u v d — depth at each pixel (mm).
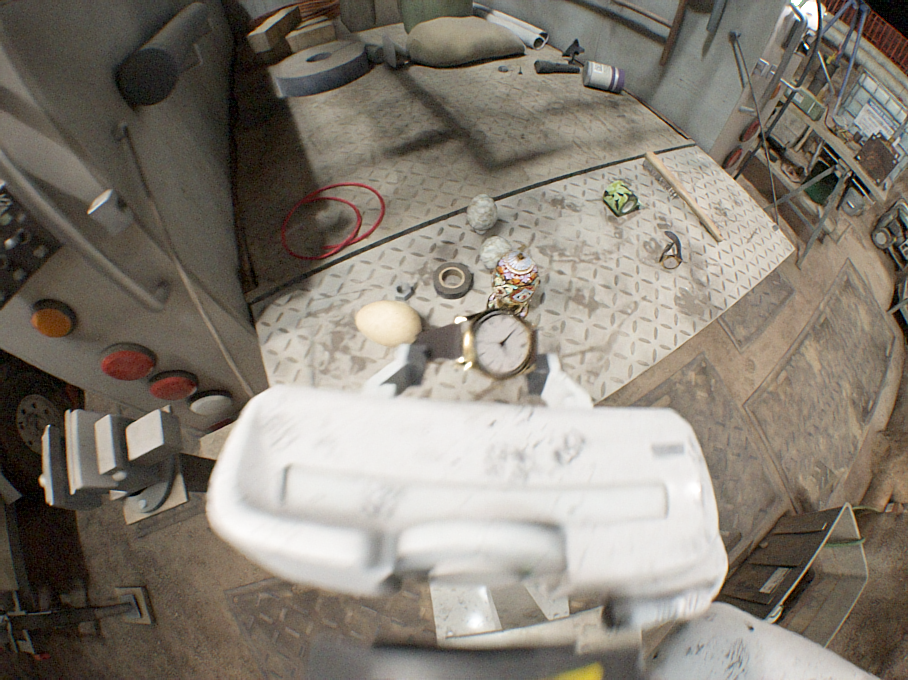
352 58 853
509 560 91
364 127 780
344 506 103
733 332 1443
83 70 161
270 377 503
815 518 801
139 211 281
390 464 115
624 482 111
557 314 542
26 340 258
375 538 88
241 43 1345
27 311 237
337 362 513
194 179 476
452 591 1023
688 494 104
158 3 347
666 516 98
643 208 647
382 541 90
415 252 598
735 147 802
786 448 1167
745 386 1324
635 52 780
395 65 902
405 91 863
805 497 1047
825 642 449
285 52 1087
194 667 794
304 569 90
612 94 880
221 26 1080
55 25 93
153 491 374
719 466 1174
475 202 541
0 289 168
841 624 455
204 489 549
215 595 976
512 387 493
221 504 87
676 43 638
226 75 983
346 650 53
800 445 1164
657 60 731
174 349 481
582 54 970
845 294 1556
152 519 1083
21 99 94
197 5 441
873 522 726
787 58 402
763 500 1081
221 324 503
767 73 512
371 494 108
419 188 669
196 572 1010
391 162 710
